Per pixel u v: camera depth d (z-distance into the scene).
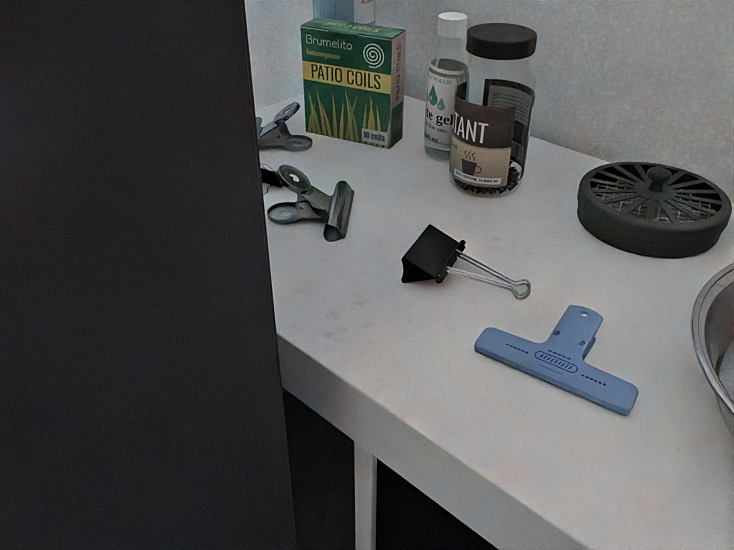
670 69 0.605
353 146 0.692
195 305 0.293
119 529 0.315
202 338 0.305
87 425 0.276
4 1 0.193
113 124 0.232
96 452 0.286
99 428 0.282
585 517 0.337
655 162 0.651
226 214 0.286
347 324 0.460
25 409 0.252
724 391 0.352
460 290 0.491
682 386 0.411
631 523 0.334
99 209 0.241
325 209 0.560
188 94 0.249
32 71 0.206
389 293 0.489
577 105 0.683
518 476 0.358
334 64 0.664
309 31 0.658
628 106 0.646
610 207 0.530
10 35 0.197
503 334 0.437
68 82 0.215
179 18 0.234
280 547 0.430
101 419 0.281
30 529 0.276
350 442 0.873
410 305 0.477
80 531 0.297
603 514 0.339
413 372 0.422
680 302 0.479
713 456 0.368
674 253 0.519
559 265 0.517
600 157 0.689
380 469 0.443
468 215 0.579
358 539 0.507
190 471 0.336
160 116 0.244
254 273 0.312
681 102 0.610
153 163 0.250
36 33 0.202
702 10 0.567
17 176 0.215
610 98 0.655
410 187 0.620
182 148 0.256
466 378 0.418
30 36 0.201
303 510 0.790
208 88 0.254
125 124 0.235
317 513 0.787
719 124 0.596
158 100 0.241
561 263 0.519
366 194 0.609
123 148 0.238
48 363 0.251
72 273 0.243
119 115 0.232
